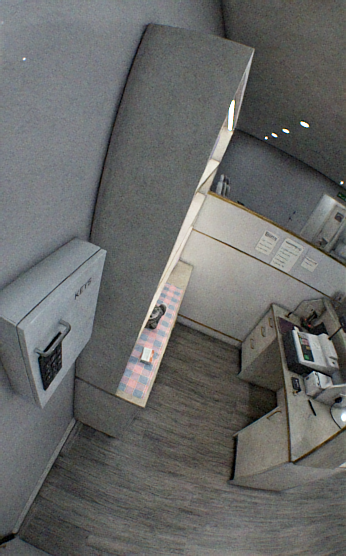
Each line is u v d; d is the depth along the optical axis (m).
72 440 1.374
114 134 0.437
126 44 0.286
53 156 0.312
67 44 0.188
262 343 2.092
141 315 0.699
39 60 0.173
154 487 1.283
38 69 0.183
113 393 1.033
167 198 0.491
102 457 1.353
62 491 1.075
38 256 0.403
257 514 1.217
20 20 0.101
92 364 0.936
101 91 0.323
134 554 0.852
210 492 1.332
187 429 1.716
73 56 0.214
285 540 1.002
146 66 0.342
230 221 1.914
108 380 0.974
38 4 0.096
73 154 0.358
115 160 0.470
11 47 0.126
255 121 2.847
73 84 0.254
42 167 0.302
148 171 0.467
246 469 1.314
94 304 0.605
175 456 1.509
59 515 0.937
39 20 0.121
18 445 0.595
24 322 0.305
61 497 1.041
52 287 0.376
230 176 5.272
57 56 0.191
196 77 0.338
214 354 2.471
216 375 2.252
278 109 1.734
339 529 0.996
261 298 2.231
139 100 0.387
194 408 1.891
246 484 1.367
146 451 1.483
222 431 1.778
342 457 0.864
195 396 1.991
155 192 0.490
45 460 1.037
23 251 0.351
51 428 0.953
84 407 1.253
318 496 1.357
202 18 0.437
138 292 0.654
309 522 1.132
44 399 0.480
